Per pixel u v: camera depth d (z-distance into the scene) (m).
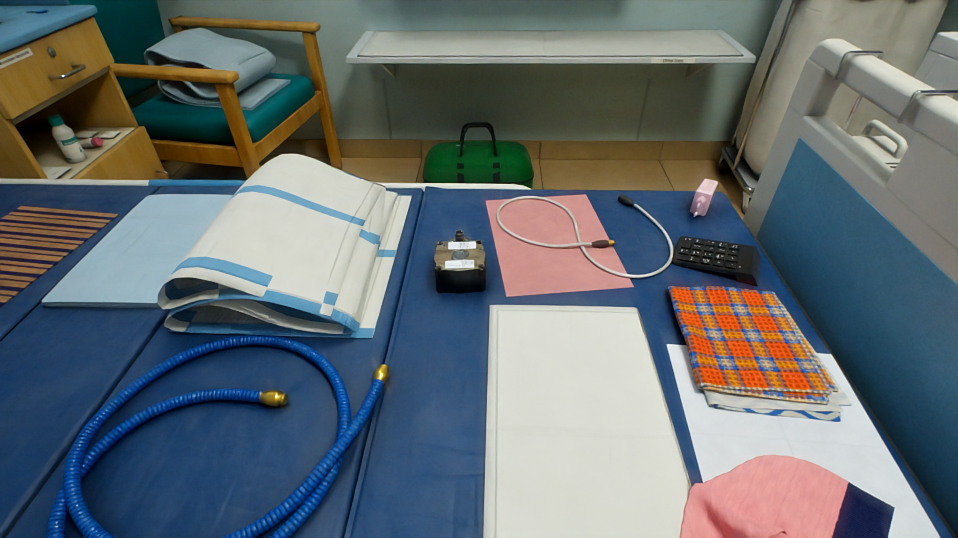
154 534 0.528
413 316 0.773
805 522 0.526
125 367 0.707
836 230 0.801
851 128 1.862
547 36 2.073
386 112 2.430
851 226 0.768
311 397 0.659
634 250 0.895
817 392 0.641
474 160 2.101
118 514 0.545
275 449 0.602
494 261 0.875
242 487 0.566
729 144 2.463
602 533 0.519
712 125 2.413
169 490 0.564
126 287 0.815
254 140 1.816
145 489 0.566
